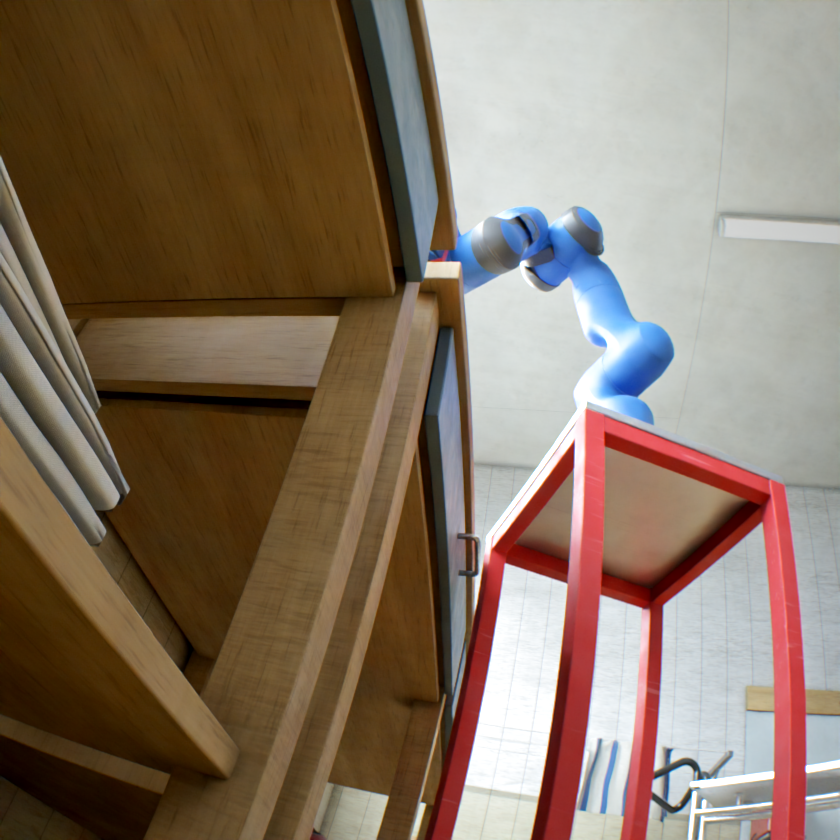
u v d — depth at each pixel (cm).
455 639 121.5
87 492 34.9
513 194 272.2
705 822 179.6
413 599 106.8
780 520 81.6
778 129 196.1
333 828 289.7
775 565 78.6
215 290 76.2
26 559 25.4
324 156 59.2
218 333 96.7
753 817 165.2
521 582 338.9
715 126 209.4
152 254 75.9
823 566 267.7
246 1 51.2
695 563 102.1
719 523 97.1
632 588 115.8
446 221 77.9
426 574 100.3
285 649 46.5
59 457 32.5
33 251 35.9
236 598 129.8
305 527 52.9
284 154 60.7
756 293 246.2
